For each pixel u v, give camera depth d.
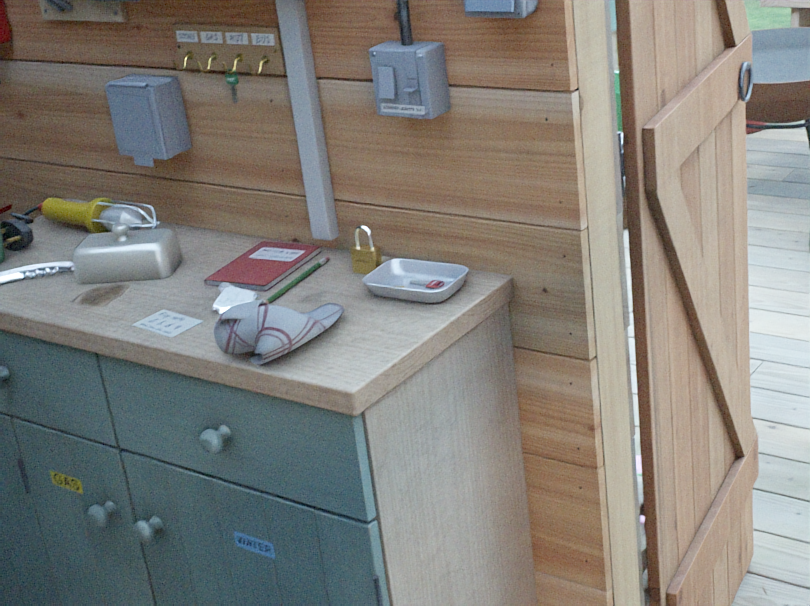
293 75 1.848
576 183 1.674
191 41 1.951
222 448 1.690
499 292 1.760
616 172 1.753
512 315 1.816
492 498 1.846
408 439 1.655
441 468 1.727
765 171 4.696
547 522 1.930
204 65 1.955
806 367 3.338
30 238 2.114
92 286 1.937
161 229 1.972
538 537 1.953
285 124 1.930
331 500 1.639
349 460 1.590
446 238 1.832
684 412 2.091
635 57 1.739
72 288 1.940
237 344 1.620
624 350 1.848
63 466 1.977
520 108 1.679
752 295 3.764
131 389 1.798
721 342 2.195
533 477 1.912
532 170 1.706
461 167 1.771
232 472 1.736
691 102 1.919
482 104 1.711
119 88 2.015
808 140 4.743
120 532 1.955
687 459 2.130
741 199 2.296
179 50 1.973
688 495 2.154
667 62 1.862
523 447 1.899
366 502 1.605
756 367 3.369
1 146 2.358
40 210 2.214
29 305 1.898
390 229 1.887
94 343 1.789
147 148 2.027
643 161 1.805
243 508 1.753
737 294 2.328
